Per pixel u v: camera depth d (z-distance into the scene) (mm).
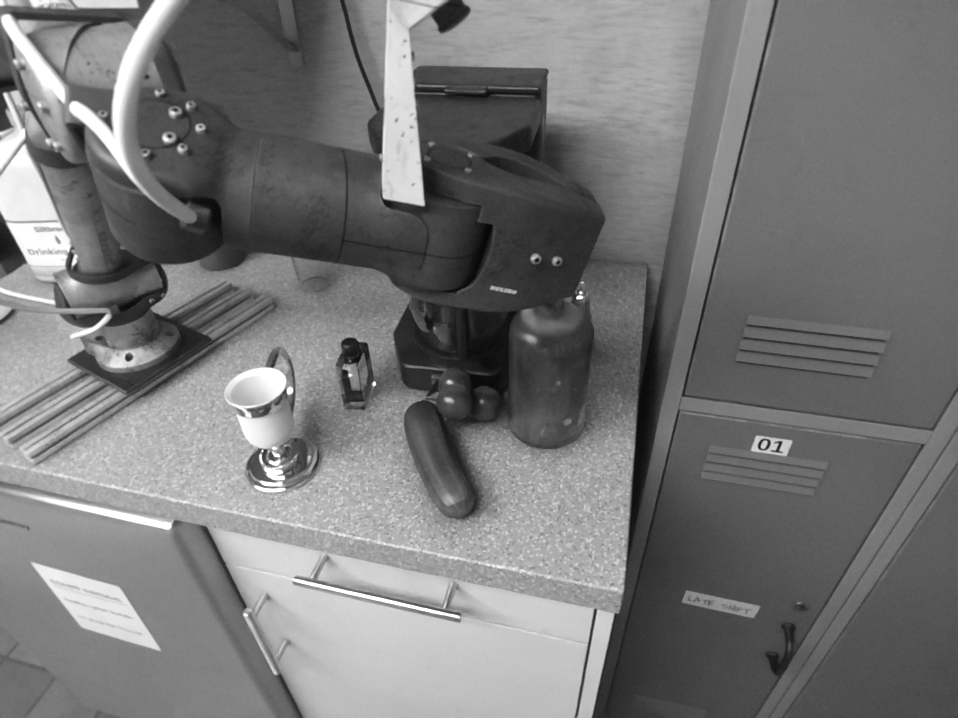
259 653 939
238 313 903
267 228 320
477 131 604
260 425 614
